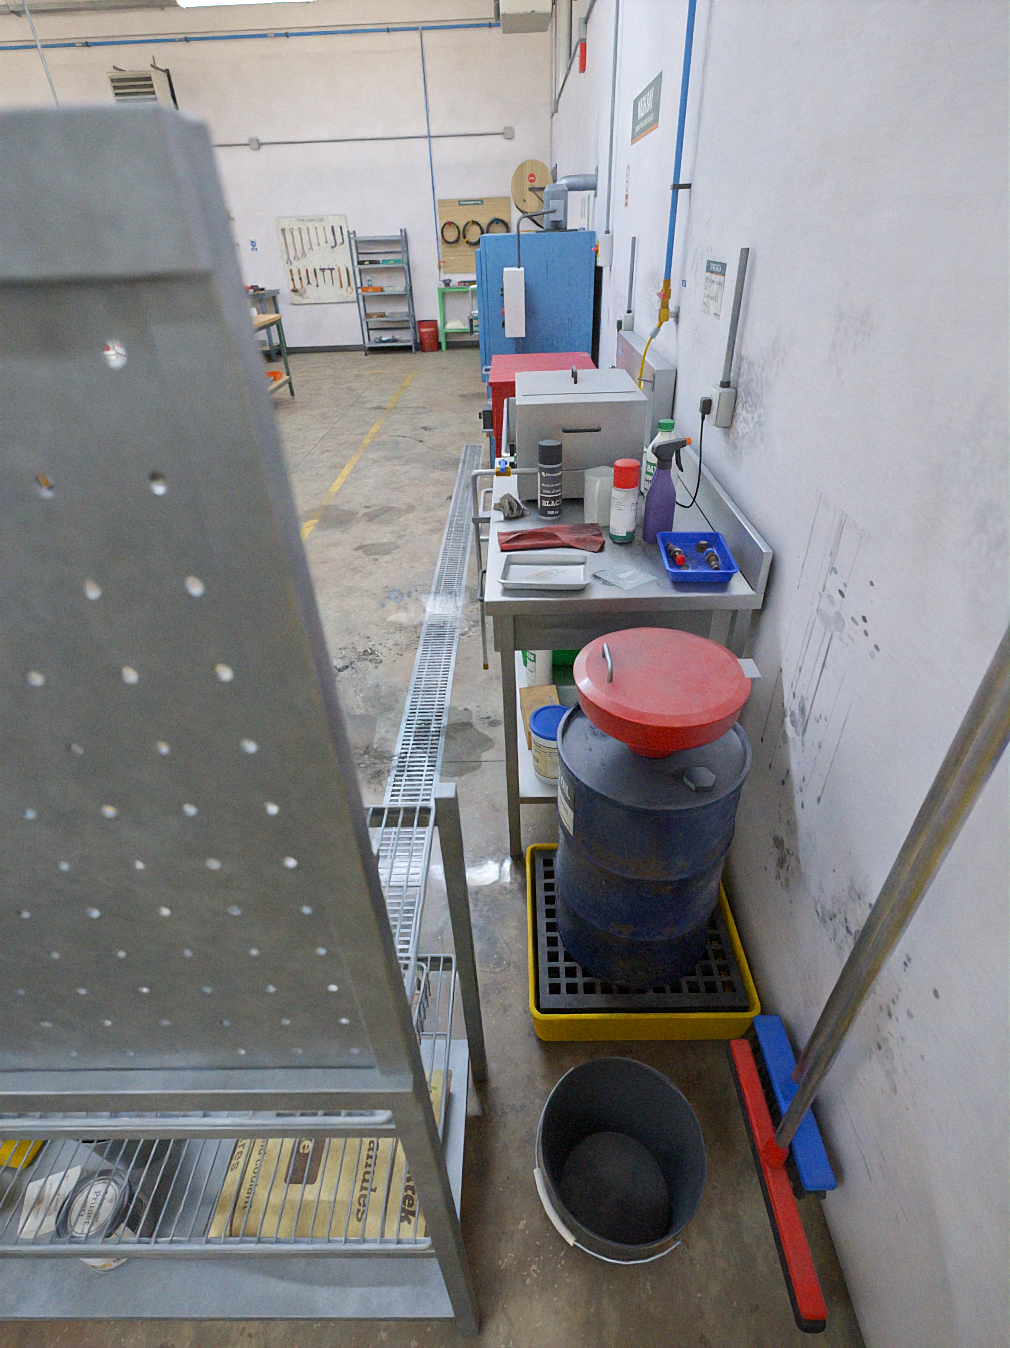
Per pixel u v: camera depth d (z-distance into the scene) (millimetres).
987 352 762
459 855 1021
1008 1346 765
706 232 1862
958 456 816
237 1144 1235
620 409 1767
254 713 350
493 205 9285
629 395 1801
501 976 1663
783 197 1326
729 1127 1371
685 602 1440
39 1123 650
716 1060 1480
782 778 1401
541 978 1521
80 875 429
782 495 1366
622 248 3313
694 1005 1457
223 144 8915
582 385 1918
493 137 8870
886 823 999
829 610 1168
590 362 3622
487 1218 1258
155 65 8466
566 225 4049
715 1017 1435
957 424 816
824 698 1196
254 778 378
